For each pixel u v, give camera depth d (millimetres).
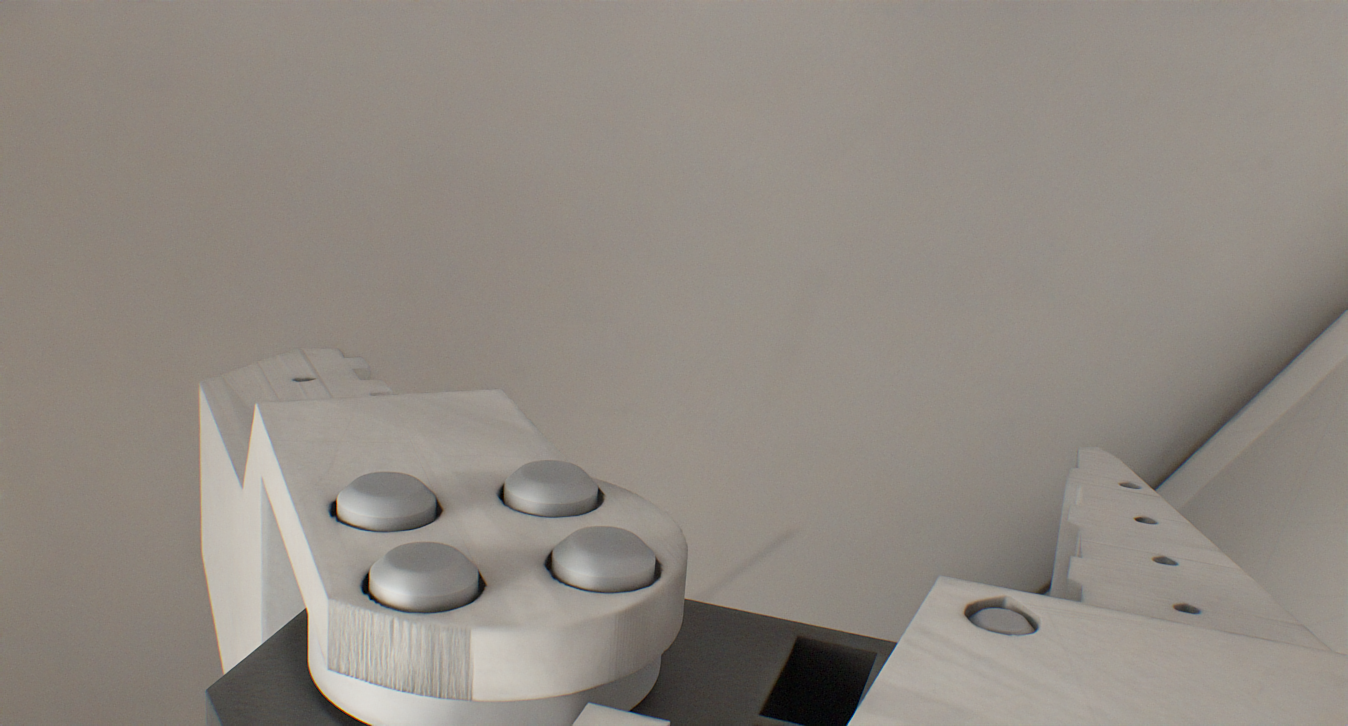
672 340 404
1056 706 82
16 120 312
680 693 88
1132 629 91
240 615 120
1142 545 125
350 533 87
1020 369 443
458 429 103
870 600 534
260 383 147
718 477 458
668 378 417
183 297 360
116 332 365
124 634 465
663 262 380
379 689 81
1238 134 382
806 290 399
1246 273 427
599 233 368
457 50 319
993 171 377
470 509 91
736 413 435
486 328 387
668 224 370
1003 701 82
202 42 306
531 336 393
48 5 293
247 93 317
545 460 96
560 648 79
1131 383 459
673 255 379
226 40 306
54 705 490
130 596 450
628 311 392
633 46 326
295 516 89
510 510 92
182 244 347
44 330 360
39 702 487
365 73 319
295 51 311
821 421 445
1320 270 433
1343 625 417
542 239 366
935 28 338
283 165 334
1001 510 503
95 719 501
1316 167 398
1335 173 401
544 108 335
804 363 423
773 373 423
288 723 82
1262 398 452
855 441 456
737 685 89
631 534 86
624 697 84
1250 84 369
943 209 384
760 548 494
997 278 409
